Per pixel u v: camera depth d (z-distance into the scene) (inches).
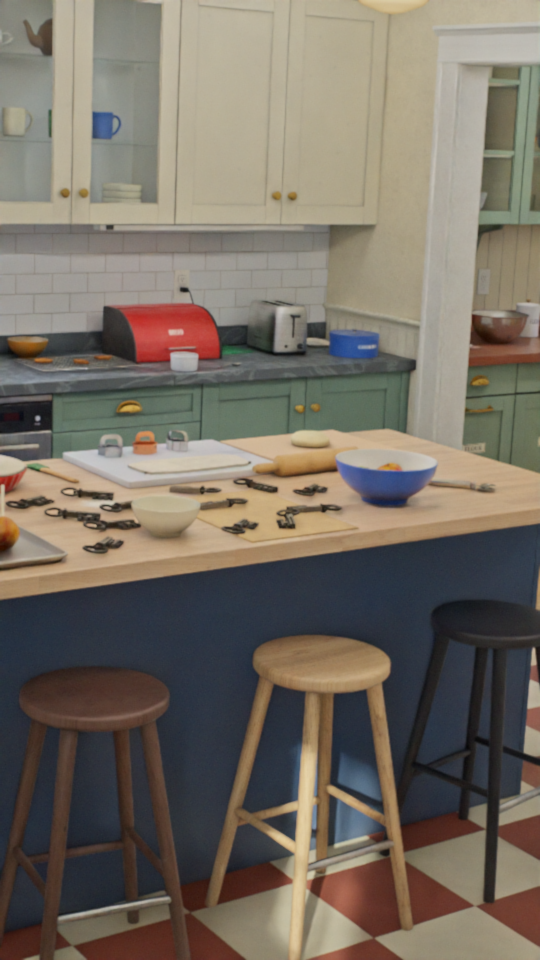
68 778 123.27
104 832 142.22
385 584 154.90
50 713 122.47
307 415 235.14
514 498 153.50
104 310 233.22
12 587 119.98
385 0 148.00
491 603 156.05
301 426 234.94
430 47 233.93
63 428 212.55
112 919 141.71
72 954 135.50
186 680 143.78
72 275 234.28
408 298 243.51
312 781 133.91
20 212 213.82
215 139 228.83
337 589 151.58
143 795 143.79
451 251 234.63
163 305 236.77
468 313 239.07
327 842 157.80
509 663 167.07
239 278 250.91
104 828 142.13
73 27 212.49
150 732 125.99
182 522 132.31
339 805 157.66
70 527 135.42
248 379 226.13
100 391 214.55
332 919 143.45
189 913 143.39
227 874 151.14
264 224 237.14
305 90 235.73
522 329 264.89
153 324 229.84
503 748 158.80
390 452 154.37
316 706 133.54
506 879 152.63
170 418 221.75
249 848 152.23
